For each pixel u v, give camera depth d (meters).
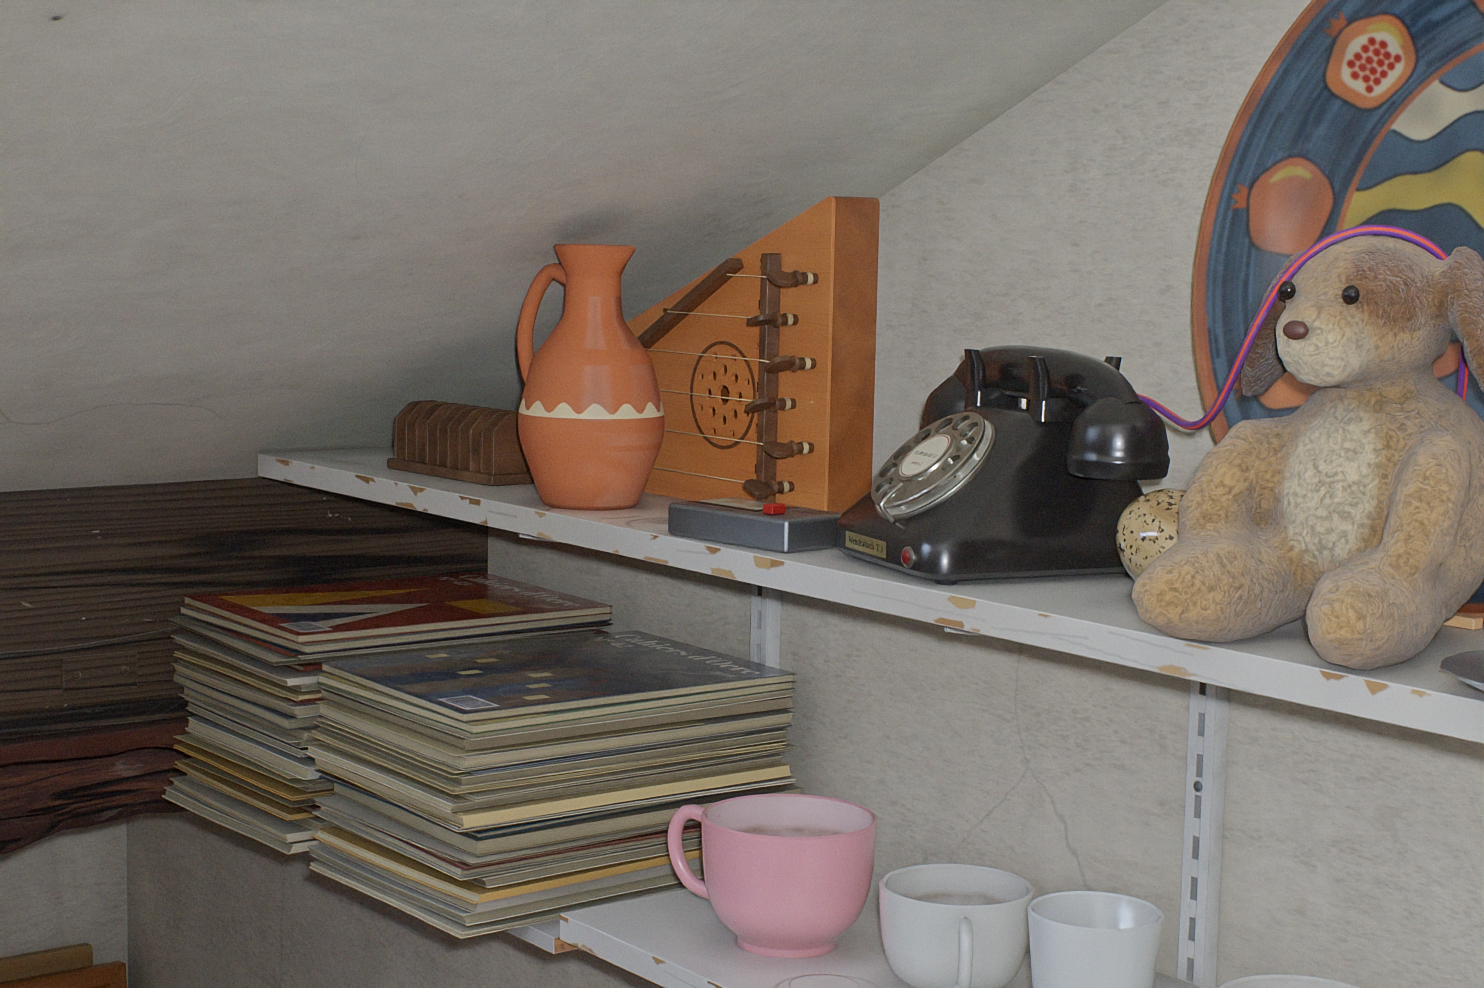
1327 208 1.295
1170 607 1.073
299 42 1.201
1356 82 1.284
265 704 1.764
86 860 2.731
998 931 1.357
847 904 1.454
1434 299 1.061
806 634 1.733
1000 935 1.358
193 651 1.881
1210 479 1.109
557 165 1.443
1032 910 1.248
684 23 1.290
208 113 1.255
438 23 1.218
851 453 1.507
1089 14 1.415
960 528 1.254
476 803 1.556
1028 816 1.558
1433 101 1.254
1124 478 1.235
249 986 2.517
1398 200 1.264
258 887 2.486
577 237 1.573
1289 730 1.381
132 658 1.883
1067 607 1.193
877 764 1.677
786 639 1.752
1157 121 1.436
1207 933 1.426
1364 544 1.072
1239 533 1.103
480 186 1.446
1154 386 1.450
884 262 1.642
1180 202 1.425
